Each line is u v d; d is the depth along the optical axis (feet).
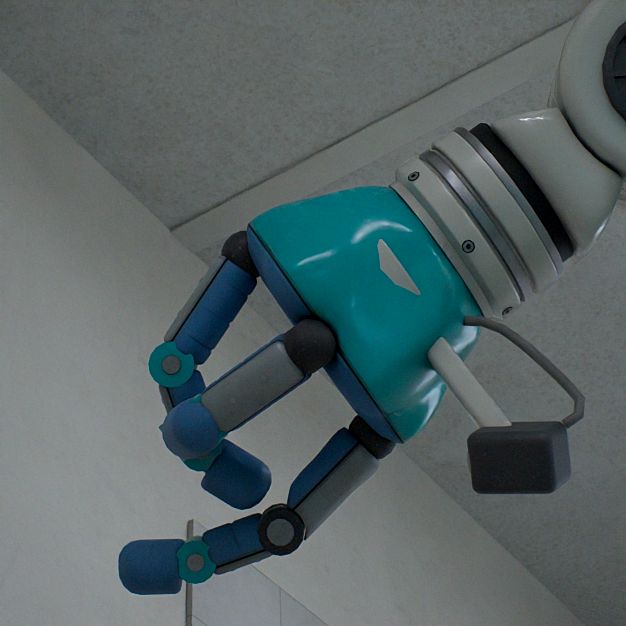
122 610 4.513
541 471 1.545
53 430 4.599
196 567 1.749
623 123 1.693
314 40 5.178
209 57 5.205
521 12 5.139
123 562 1.753
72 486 4.562
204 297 1.765
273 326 6.075
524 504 6.896
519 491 1.559
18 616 4.123
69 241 5.110
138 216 5.564
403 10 5.113
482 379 6.334
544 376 6.338
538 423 1.584
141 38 5.142
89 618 4.370
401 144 5.474
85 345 4.931
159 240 5.618
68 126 5.374
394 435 1.745
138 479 4.864
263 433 5.663
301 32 5.154
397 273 1.686
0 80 5.171
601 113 1.696
